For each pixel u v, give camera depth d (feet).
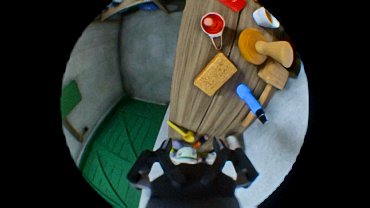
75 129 0.935
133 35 2.308
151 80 3.744
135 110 3.723
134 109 3.756
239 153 0.257
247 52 0.409
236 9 0.255
